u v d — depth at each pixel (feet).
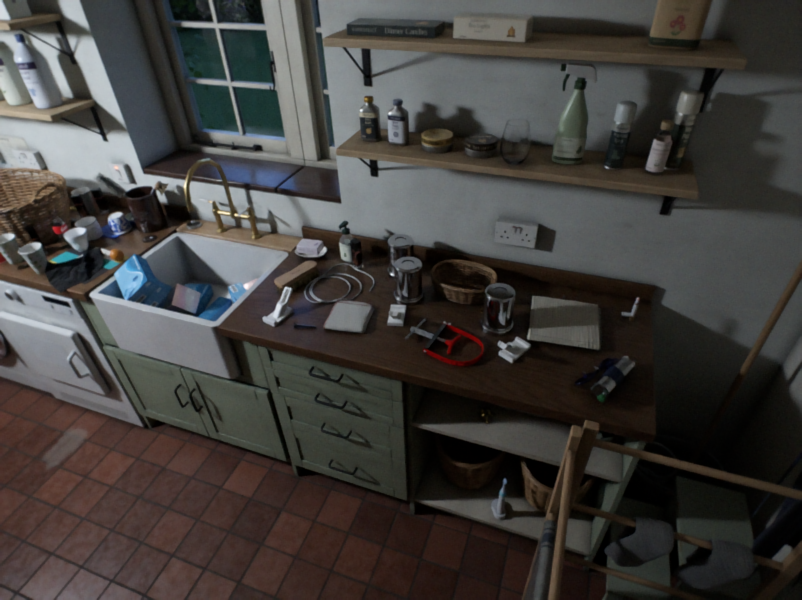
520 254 6.132
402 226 6.479
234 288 6.663
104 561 6.584
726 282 5.461
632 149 4.978
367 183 6.269
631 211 5.351
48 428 8.337
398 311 5.563
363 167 6.151
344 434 6.282
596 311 5.619
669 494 6.164
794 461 4.656
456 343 5.348
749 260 5.235
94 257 6.755
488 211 5.930
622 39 4.294
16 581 6.402
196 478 7.540
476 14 4.433
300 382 5.891
